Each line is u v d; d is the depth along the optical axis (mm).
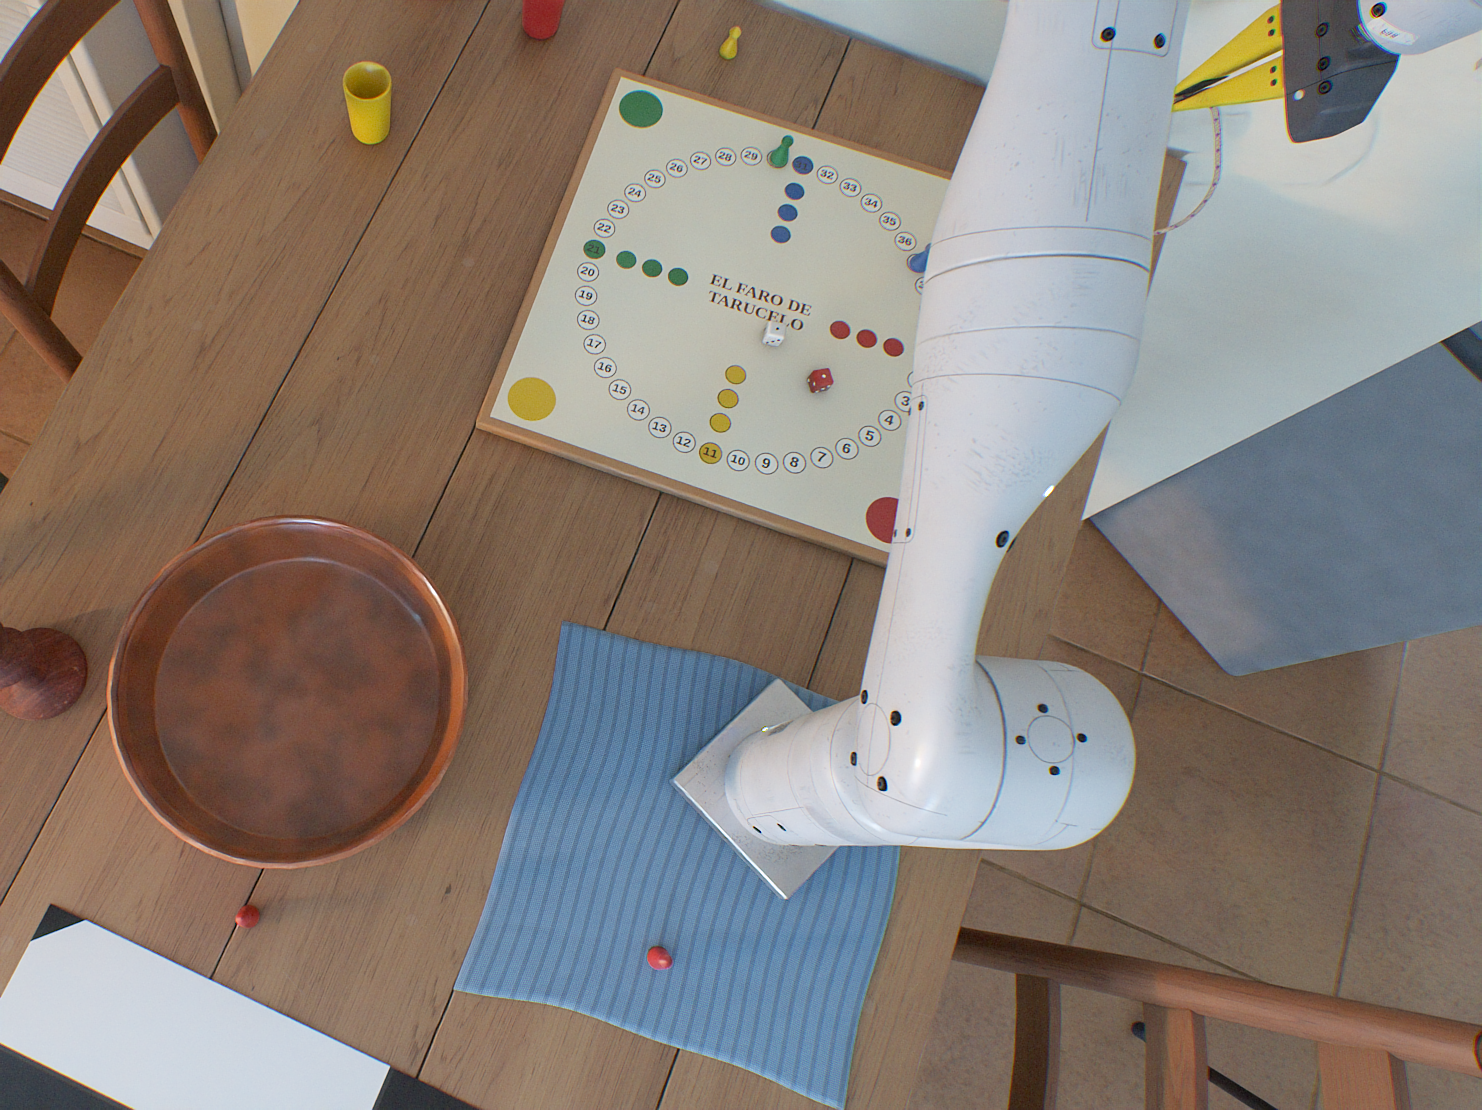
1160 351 1153
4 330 1684
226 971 720
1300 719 1560
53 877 734
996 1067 1422
